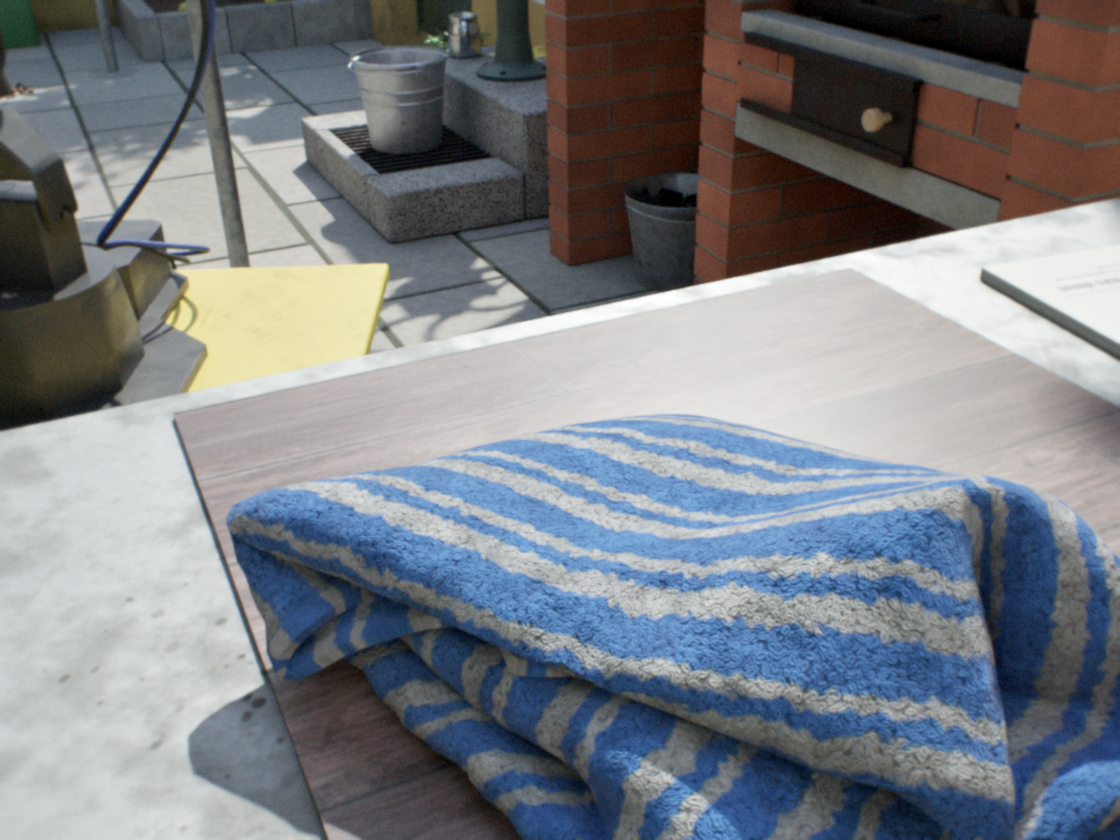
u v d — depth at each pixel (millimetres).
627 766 252
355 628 306
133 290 827
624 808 251
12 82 4778
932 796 231
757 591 259
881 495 269
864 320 542
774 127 1849
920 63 1517
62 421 473
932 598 245
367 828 279
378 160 3203
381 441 448
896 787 234
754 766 253
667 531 301
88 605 364
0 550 391
